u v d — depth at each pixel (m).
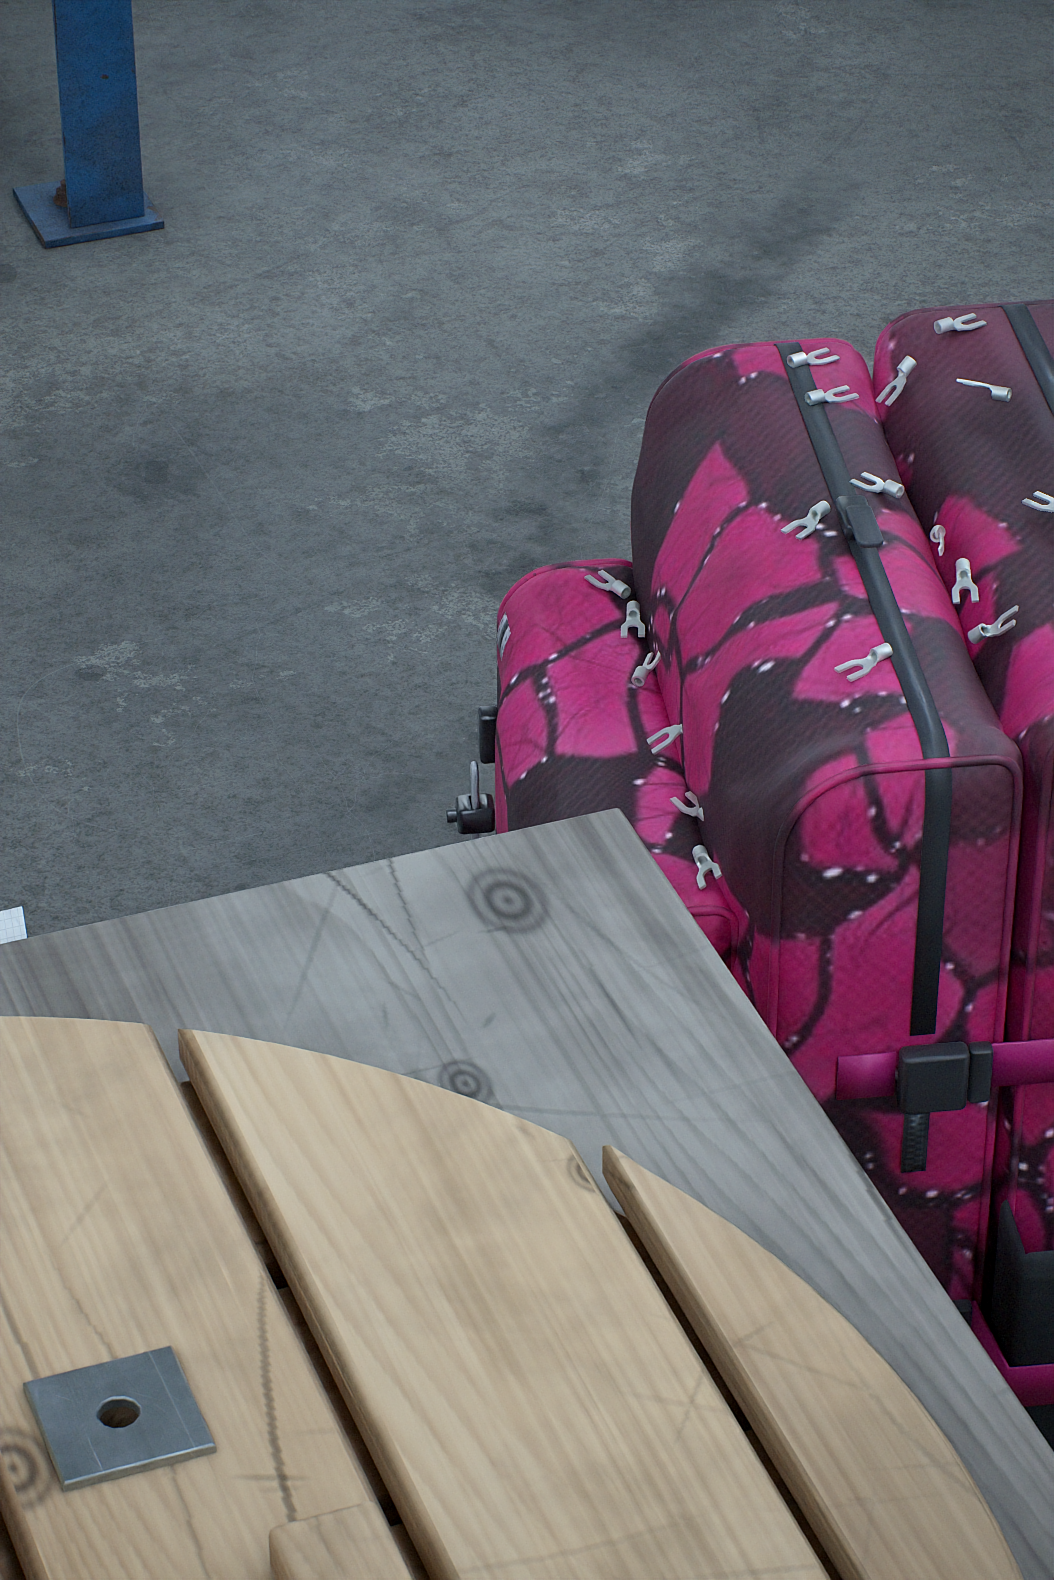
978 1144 1.535
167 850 2.092
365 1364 1.123
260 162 2.722
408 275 2.593
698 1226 1.169
